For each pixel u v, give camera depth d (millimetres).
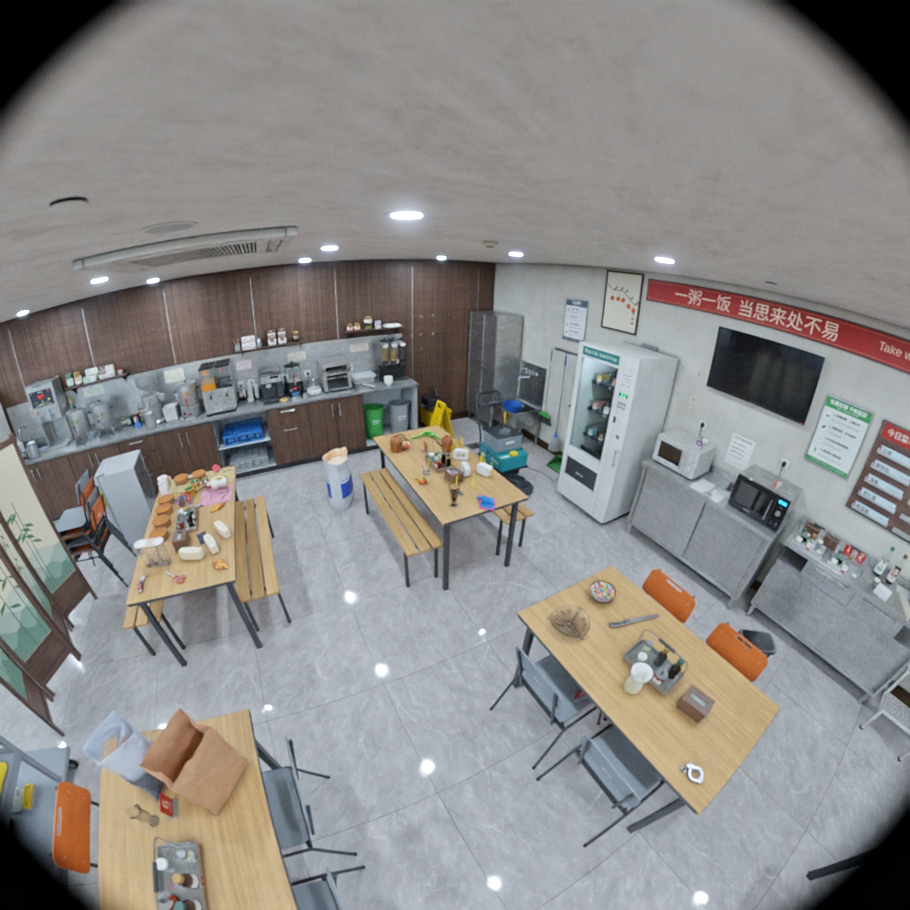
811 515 2270
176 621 2447
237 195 701
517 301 5181
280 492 4219
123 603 2491
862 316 1630
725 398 2851
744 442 2760
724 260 1378
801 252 759
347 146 494
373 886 1127
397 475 4644
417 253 3579
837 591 1804
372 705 2073
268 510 3890
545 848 1303
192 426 3845
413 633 2607
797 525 2319
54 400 3038
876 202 284
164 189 525
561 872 1181
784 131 239
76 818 691
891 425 1591
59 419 3308
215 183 574
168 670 2053
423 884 1153
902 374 1464
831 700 1689
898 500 1594
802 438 2268
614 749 1432
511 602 2891
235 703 1949
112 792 824
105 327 3281
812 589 2003
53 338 2956
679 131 332
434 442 3740
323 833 1340
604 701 1408
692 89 230
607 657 1617
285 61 225
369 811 1479
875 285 760
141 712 1721
